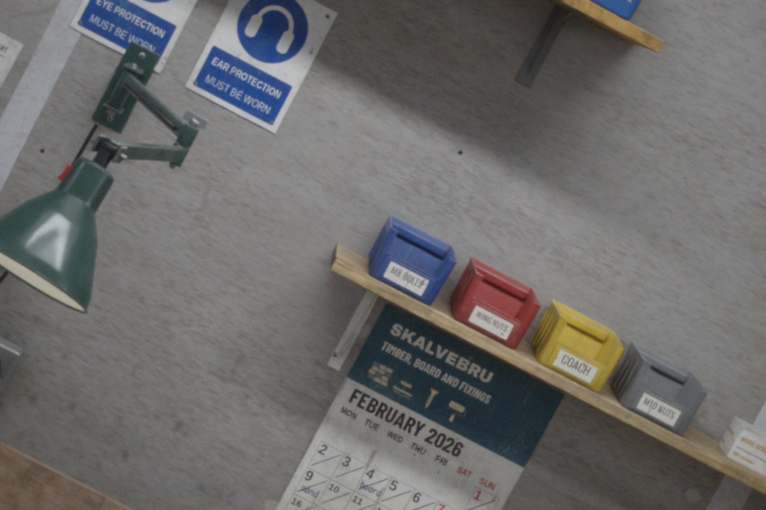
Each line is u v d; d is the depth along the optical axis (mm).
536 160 3309
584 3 3020
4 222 2630
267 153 3302
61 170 3301
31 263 2592
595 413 3362
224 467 3365
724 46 3291
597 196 3318
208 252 3321
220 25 3273
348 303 3334
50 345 3336
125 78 3229
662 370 3332
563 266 3331
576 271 3332
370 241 3322
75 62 3280
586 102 3299
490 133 3303
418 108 3297
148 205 3310
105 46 3278
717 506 3383
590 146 3308
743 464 3245
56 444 3357
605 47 3288
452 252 3250
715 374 3357
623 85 3296
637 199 3319
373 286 3159
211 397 3350
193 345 3339
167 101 3290
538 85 3295
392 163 3307
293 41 3278
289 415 3356
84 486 3350
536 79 3293
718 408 3364
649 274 3335
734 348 3352
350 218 3317
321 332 3339
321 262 3325
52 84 3283
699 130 3307
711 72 3296
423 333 3337
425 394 3350
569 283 3335
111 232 3315
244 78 3284
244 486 3369
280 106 3290
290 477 3368
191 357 3342
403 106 3296
